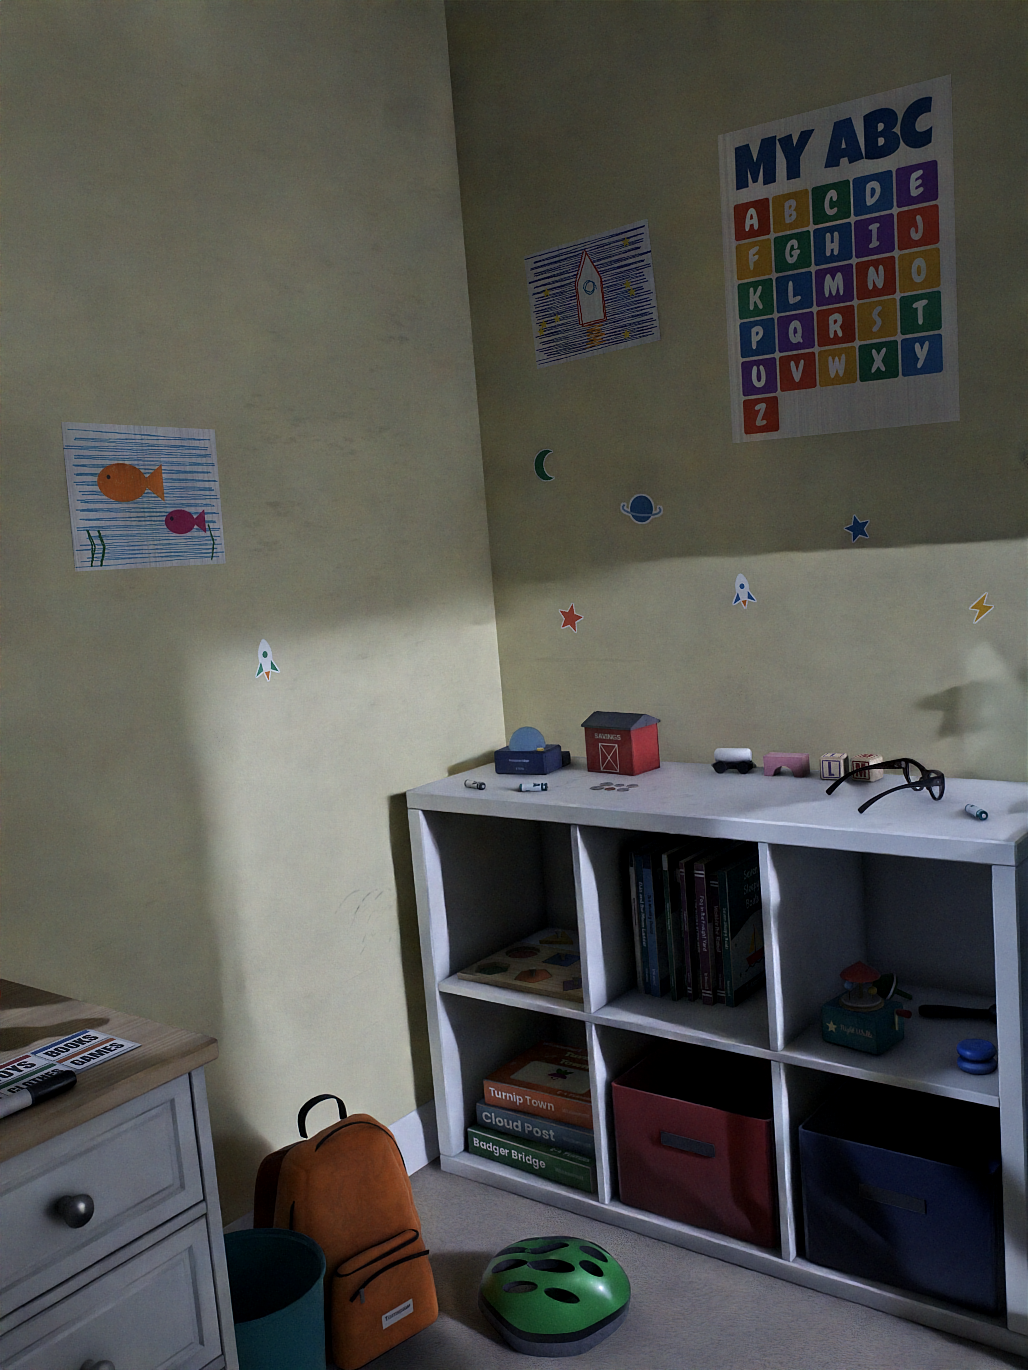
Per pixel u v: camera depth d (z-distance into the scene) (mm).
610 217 2353
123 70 1925
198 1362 1377
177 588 2017
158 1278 1335
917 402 2065
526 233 2468
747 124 2168
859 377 2116
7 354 1782
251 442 2132
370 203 2348
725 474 2291
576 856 2149
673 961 2195
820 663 2236
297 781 2225
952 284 2005
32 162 1809
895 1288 1928
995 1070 1851
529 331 2498
